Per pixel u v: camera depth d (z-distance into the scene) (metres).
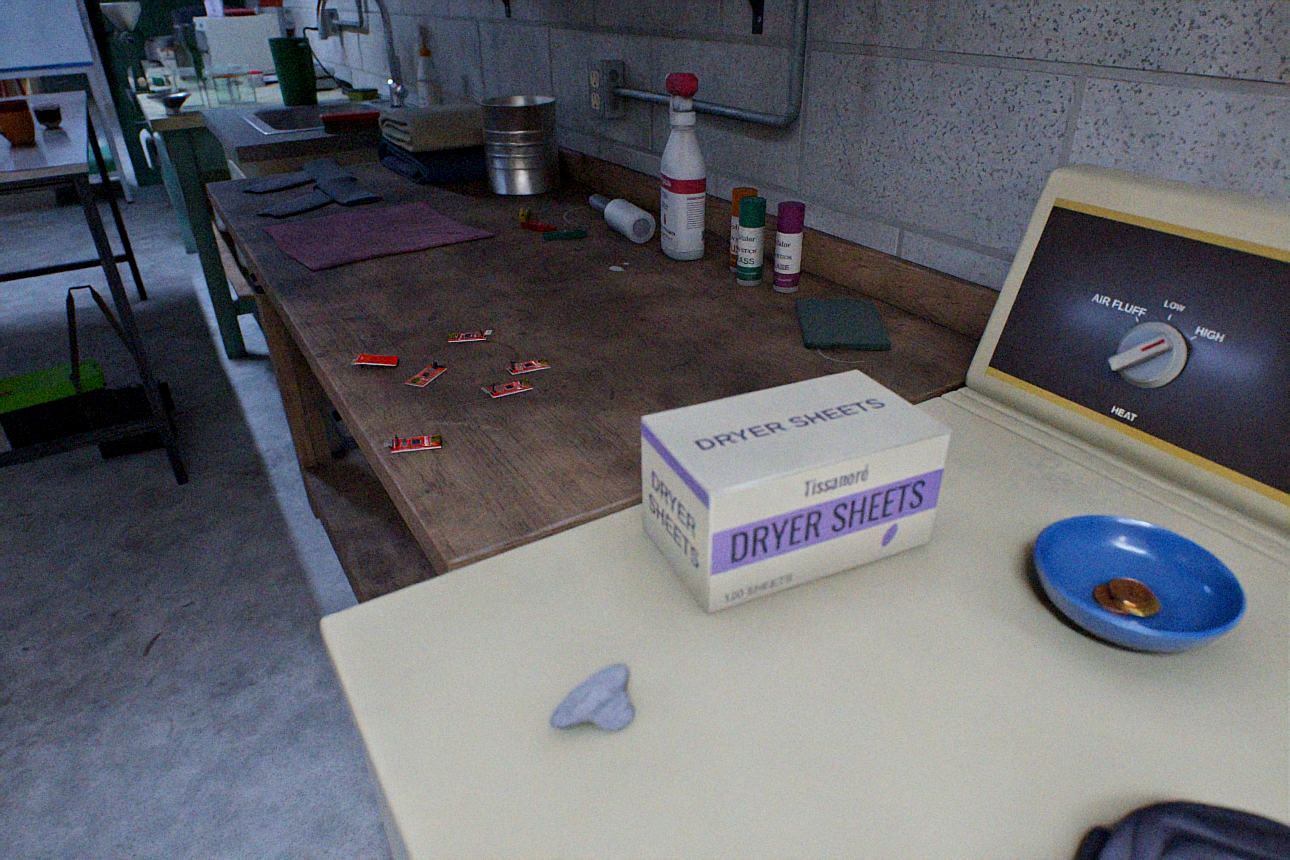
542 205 1.558
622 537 0.542
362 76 3.032
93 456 2.445
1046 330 0.664
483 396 0.849
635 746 0.394
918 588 0.493
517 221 1.458
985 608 0.476
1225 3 0.673
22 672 1.668
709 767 0.383
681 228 1.213
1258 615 0.466
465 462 0.734
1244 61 0.673
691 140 1.174
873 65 1.011
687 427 0.494
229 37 3.734
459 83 2.212
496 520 0.655
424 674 0.436
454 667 0.441
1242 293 0.550
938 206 0.986
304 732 1.533
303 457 2.052
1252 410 0.545
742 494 0.441
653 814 0.361
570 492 0.689
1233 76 0.683
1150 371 0.586
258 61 3.840
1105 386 0.625
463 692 0.425
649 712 0.412
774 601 0.484
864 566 0.512
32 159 1.914
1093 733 0.396
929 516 0.517
